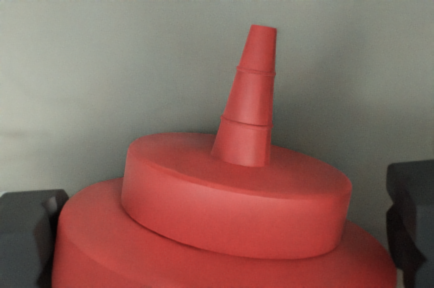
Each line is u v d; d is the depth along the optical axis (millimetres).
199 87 123
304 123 123
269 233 81
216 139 95
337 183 91
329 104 121
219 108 123
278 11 118
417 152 122
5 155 129
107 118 126
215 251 81
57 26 122
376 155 123
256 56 91
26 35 123
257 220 80
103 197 100
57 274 89
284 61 120
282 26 119
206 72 122
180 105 124
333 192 86
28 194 99
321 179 92
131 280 76
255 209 80
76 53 123
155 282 75
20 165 129
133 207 89
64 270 86
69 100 125
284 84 121
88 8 121
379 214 125
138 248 82
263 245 81
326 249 88
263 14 119
